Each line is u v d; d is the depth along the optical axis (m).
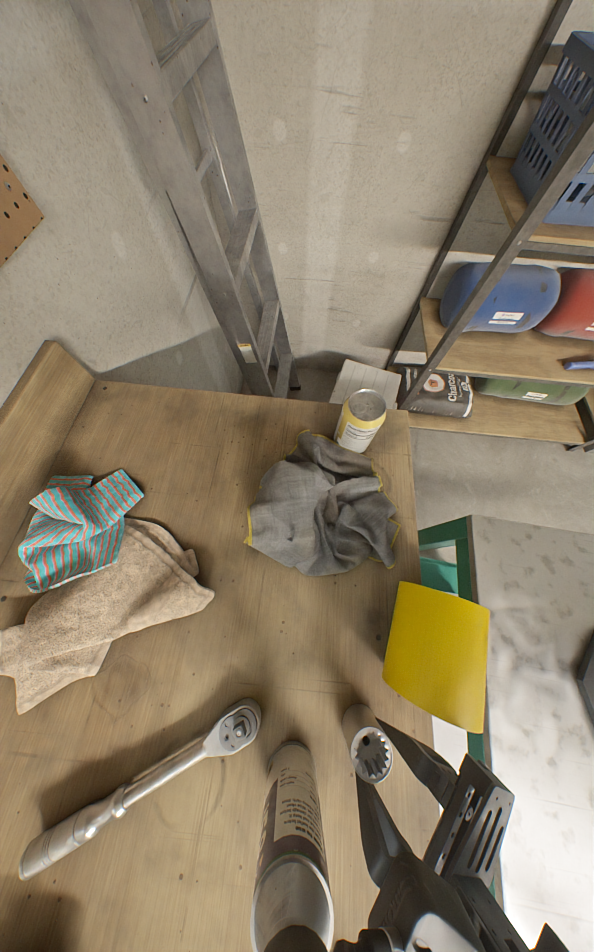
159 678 0.315
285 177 0.864
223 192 0.723
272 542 0.277
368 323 1.335
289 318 1.351
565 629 0.366
